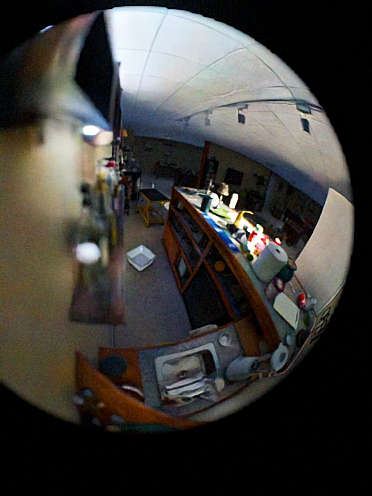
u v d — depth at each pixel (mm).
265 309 381
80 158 373
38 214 182
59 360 128
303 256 605
